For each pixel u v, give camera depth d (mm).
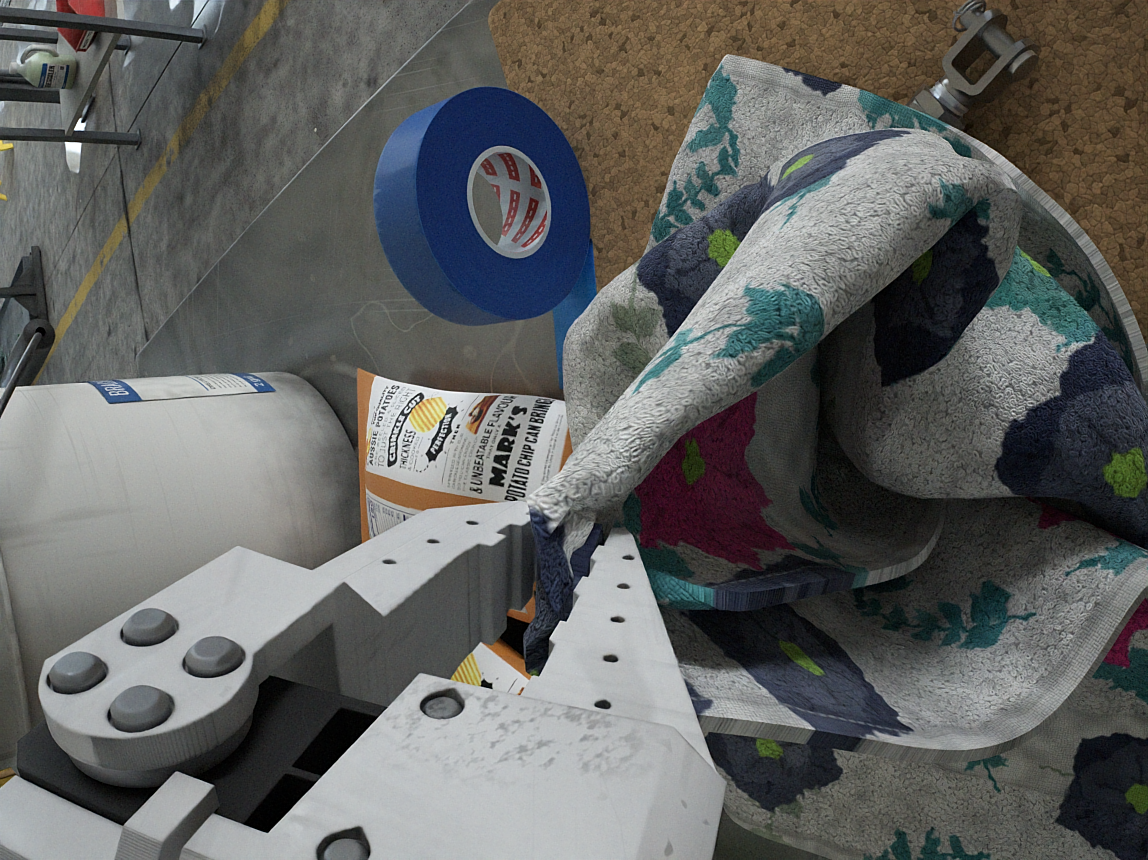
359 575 117
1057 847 238
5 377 464
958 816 263
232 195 2469
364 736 77
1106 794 227
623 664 101
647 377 149
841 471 260
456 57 398
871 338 208
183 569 400
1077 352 188
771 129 272
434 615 121
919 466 203
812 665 174
